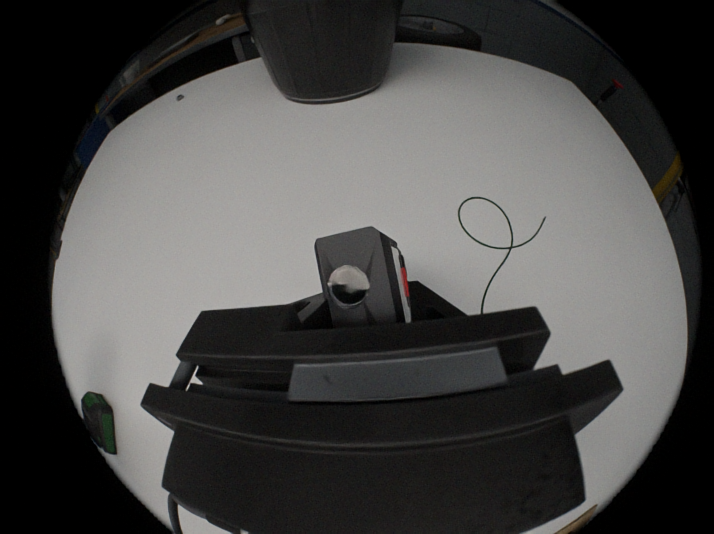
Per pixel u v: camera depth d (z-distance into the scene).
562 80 0.546
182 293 0.273
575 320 0.263
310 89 0.361
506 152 0.364
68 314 0.245
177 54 0.570
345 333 0.051
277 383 0.054
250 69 0.496
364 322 0.088
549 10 0.632
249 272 0.284
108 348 0.237
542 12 0.696
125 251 0.297
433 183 0.332
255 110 0.407
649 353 0.236
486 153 0.360
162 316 0.261
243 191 0.329
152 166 0.368
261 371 0.057
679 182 0.723
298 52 0.284
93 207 0.345
